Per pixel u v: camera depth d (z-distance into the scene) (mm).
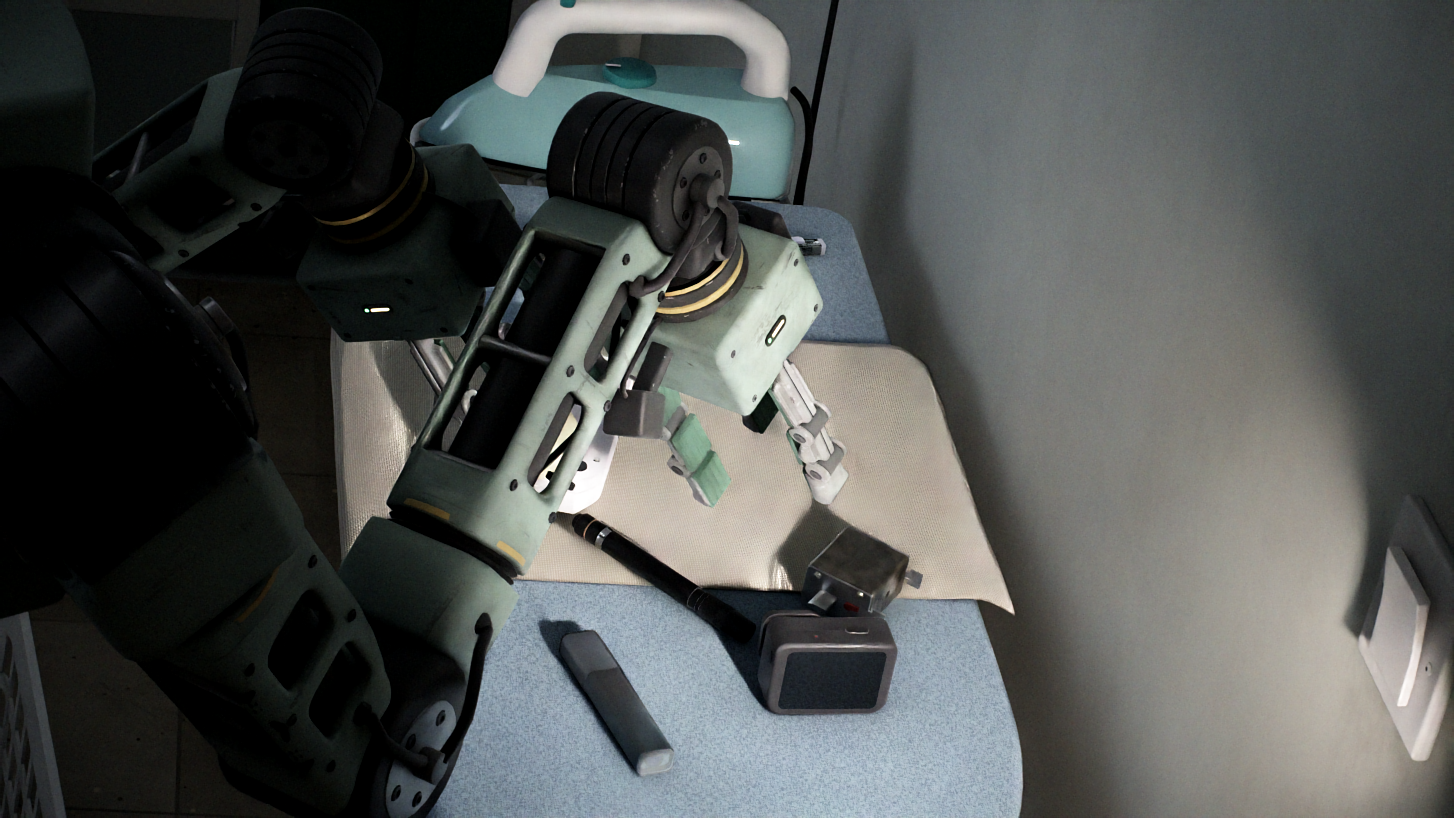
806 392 1581
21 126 1094
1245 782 1486
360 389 1896
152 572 1090
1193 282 1612
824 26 2592
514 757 1608
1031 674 1867
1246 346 1526
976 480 2022
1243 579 1509
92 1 3504
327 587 1222
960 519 1872
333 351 1950
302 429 3456
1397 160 1344
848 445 1930
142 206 1511
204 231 1520
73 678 2994
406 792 1354
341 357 1934
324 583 1219
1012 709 1903
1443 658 1241
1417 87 1325
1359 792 1342
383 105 1511
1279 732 1446
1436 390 1288
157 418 1041
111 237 1103
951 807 1629
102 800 2840
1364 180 1382
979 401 2027
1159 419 1655
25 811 2567
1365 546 1356
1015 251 1961
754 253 1520
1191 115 1630
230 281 3719
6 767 2679
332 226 1505
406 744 1336
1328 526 1401
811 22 2647
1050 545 1844
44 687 2973
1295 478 1447
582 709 1654
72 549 1042
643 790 1601
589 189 1438
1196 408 1596
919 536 1850
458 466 1394
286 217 1576
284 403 3498
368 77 1472
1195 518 1587
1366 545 1354
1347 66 1409
